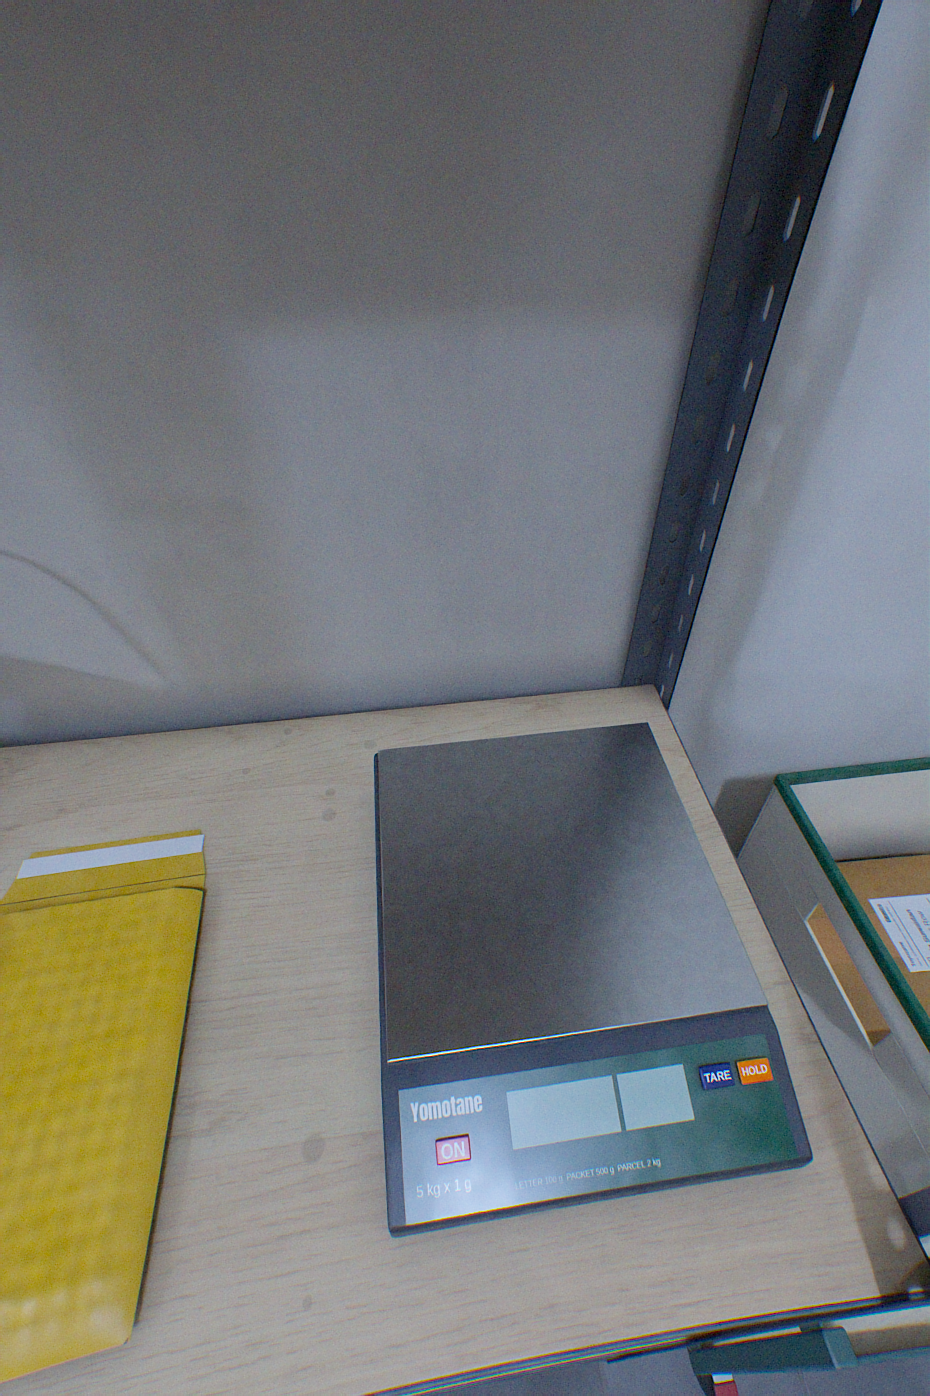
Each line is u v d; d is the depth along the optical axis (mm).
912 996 470
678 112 351
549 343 418
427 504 483
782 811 613
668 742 574
